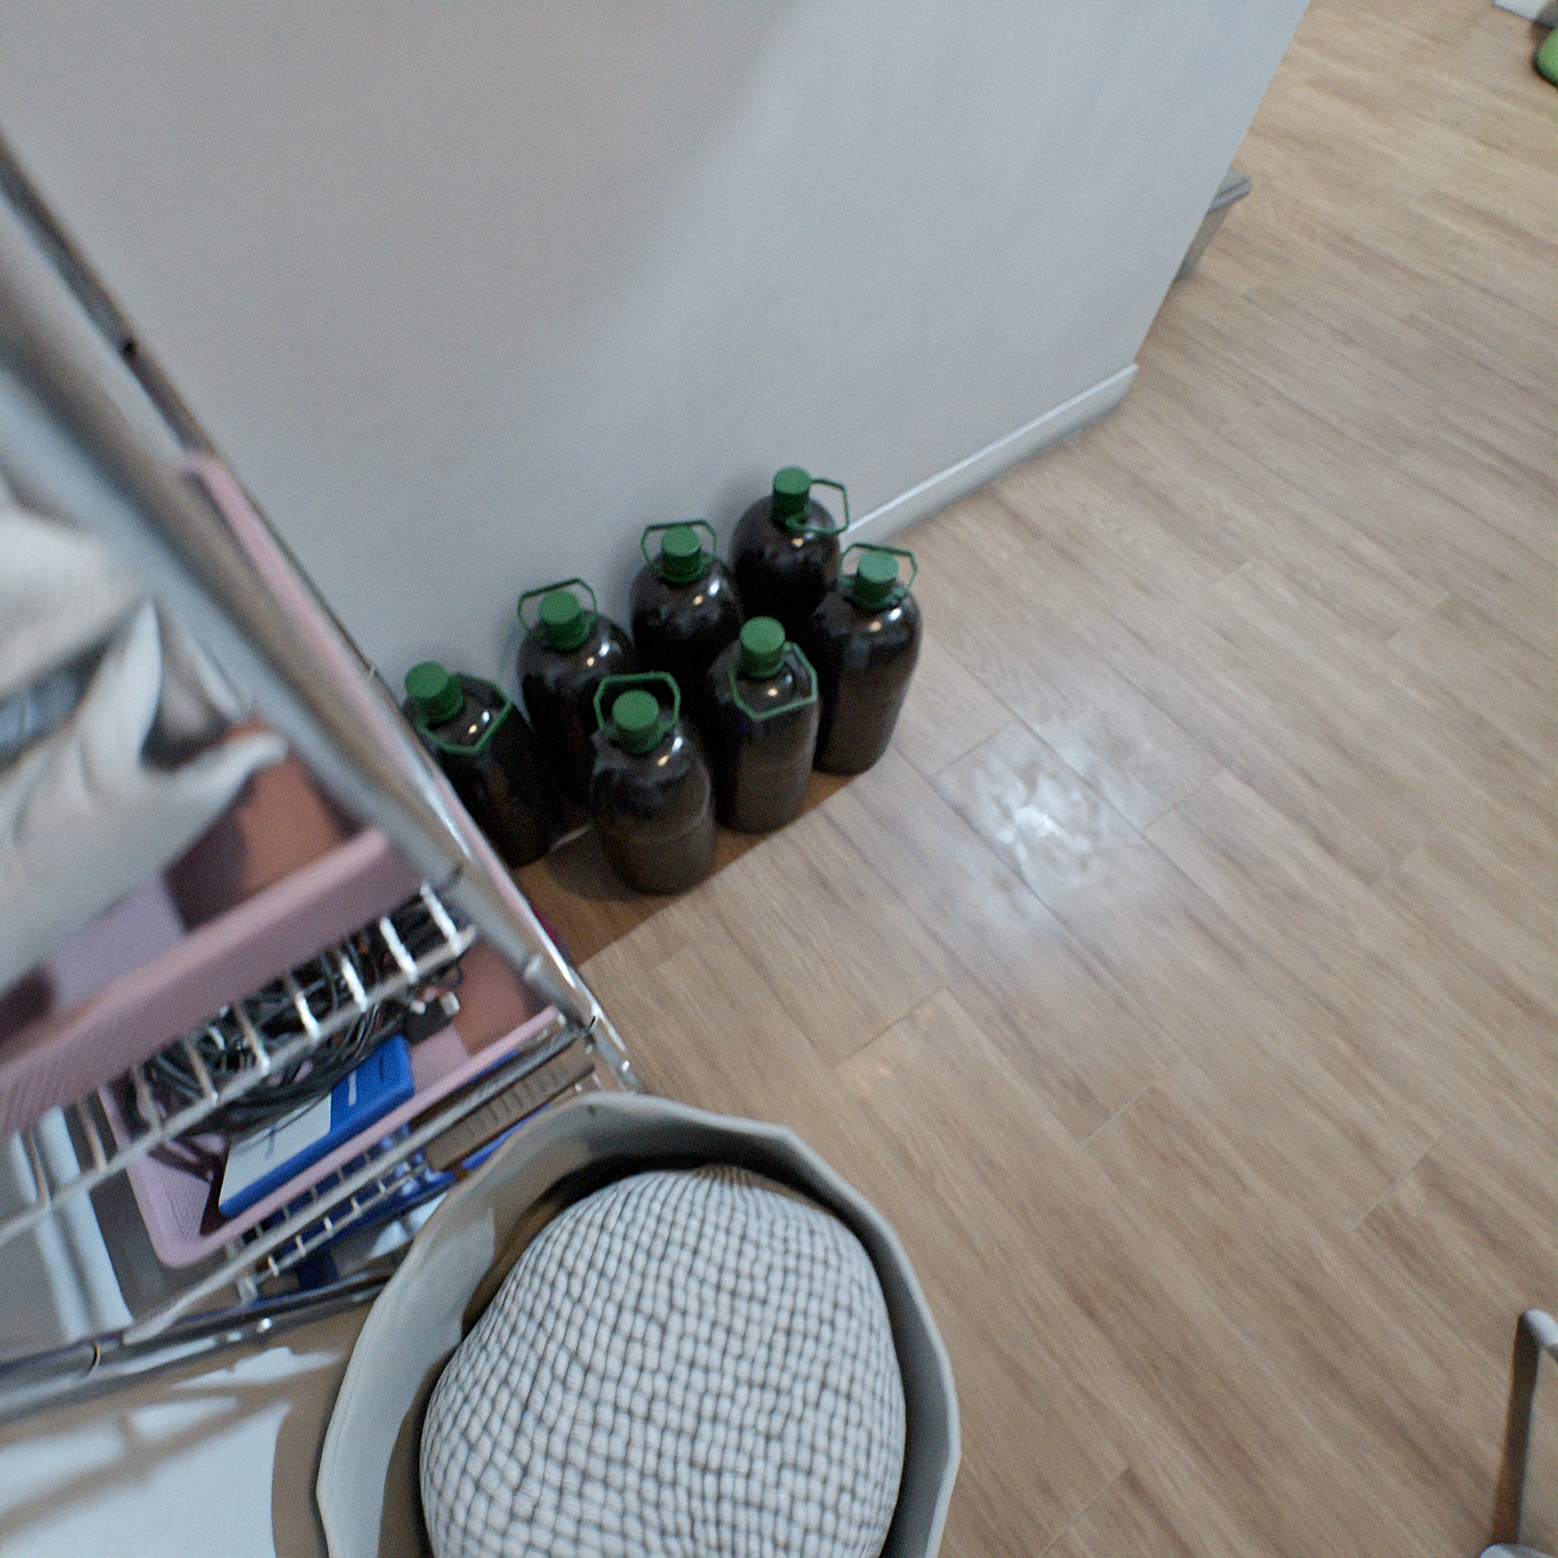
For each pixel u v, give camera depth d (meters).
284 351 0.588
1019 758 1.138
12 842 0.176
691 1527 0.413
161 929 0.292
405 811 0.175
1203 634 1.229
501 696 0.876
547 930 0.779
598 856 1.082
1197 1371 0.819
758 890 1.057
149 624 0.209
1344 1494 0.774
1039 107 0.835
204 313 0.542
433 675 0.796
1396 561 1.286
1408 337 1.529
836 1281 0.485
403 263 0.591
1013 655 1.217
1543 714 1.156
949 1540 0.764
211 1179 0.499
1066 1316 0.842
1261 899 1.040
